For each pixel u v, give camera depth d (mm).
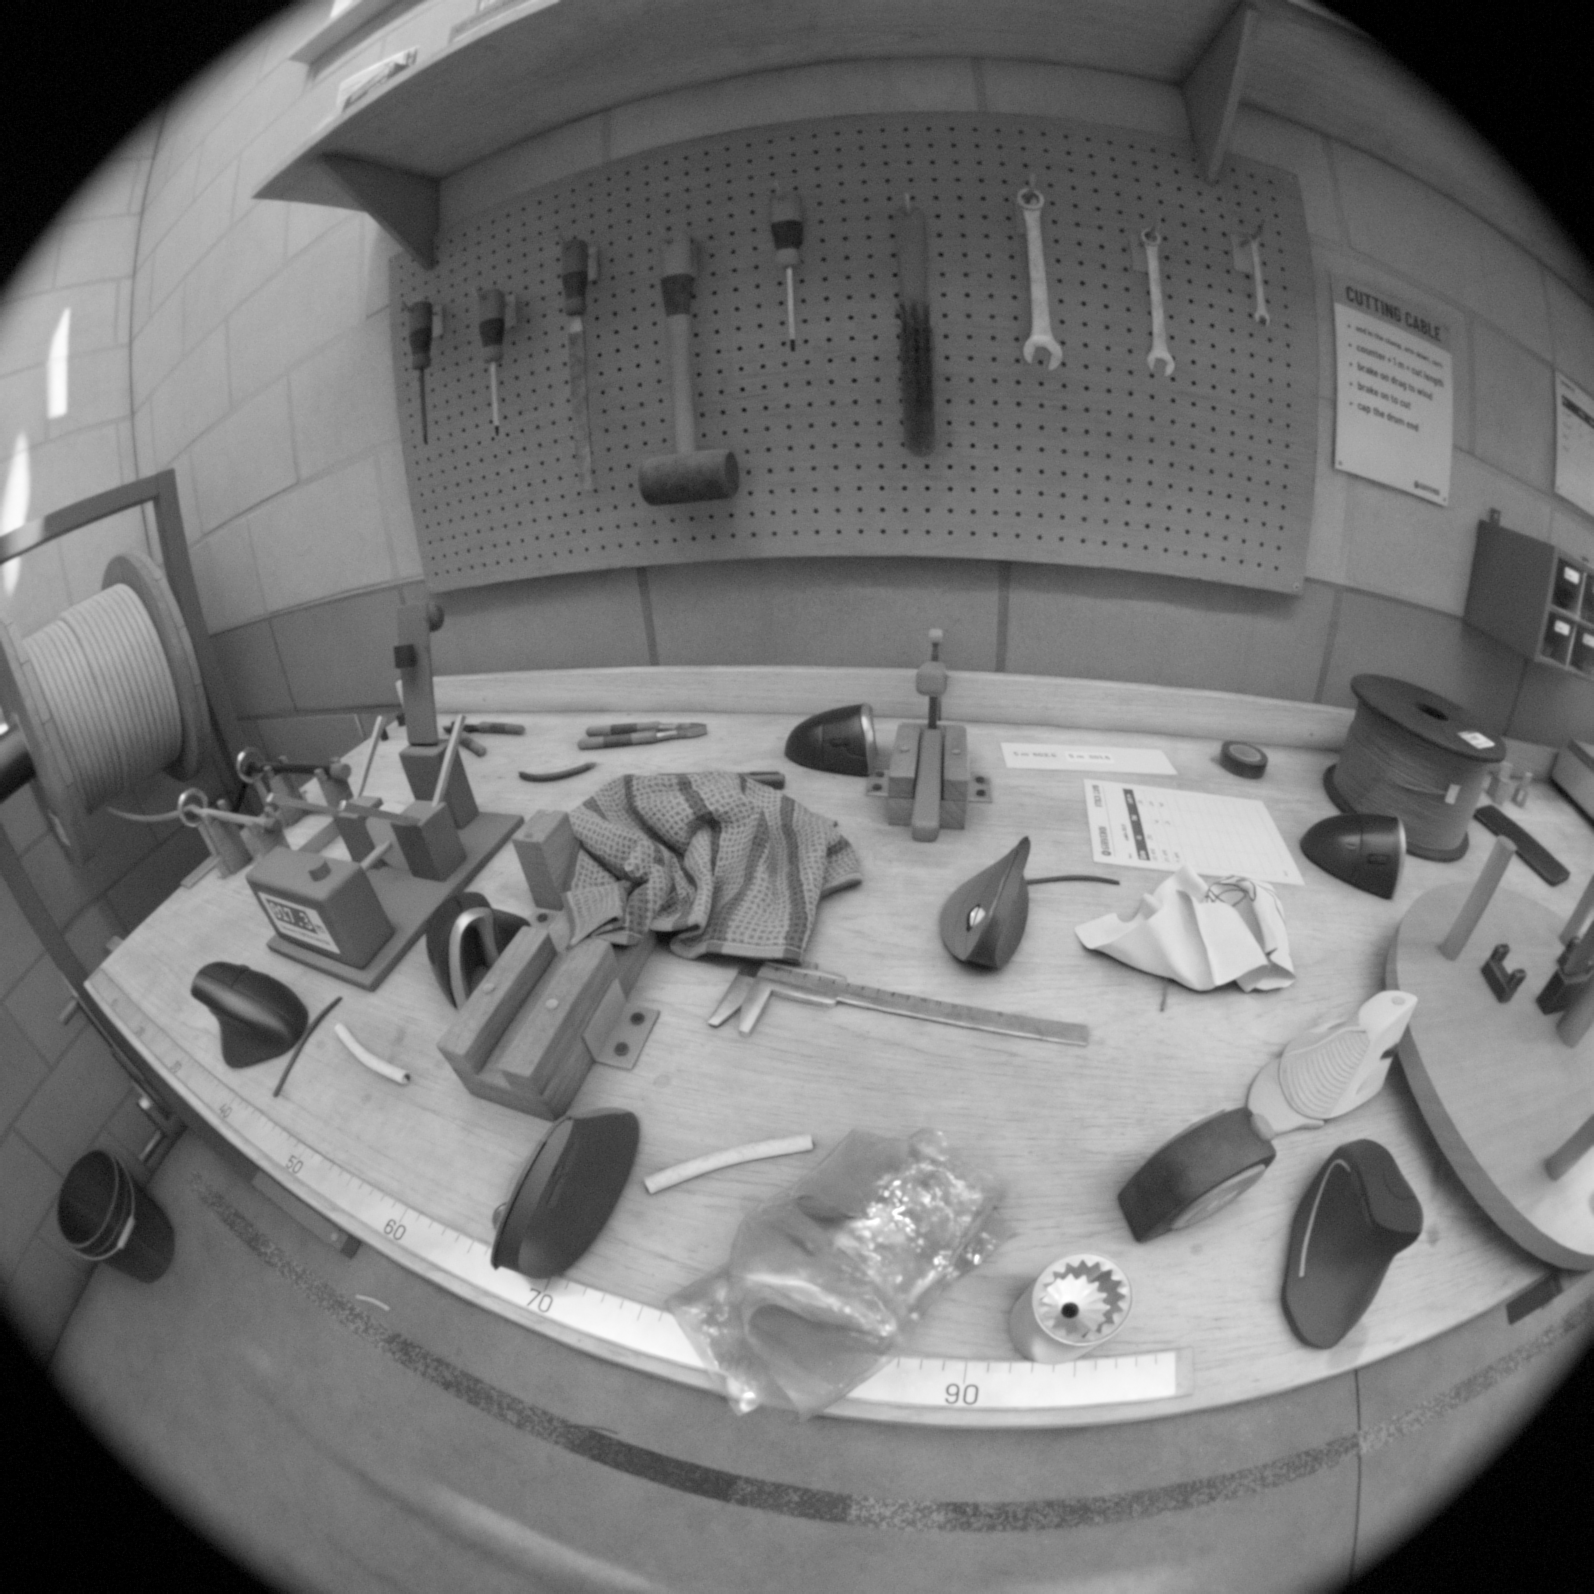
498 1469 528
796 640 765
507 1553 375
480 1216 258
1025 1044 350
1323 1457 349
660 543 712
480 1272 228
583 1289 228
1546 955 244
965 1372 188
